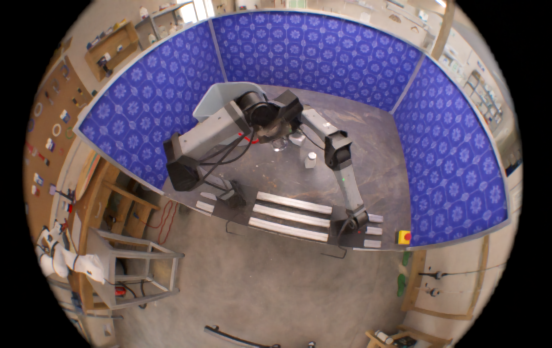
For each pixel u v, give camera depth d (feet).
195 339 2.609
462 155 0.991
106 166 2.309
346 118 3.155
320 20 1.909
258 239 4.297
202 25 2.076
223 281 3.729
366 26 1.661
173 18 3.447
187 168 1.130
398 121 2.958
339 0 5.022
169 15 3.160
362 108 3.325
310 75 3.229
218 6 5.198
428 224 1.562
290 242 4.219
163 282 3.561
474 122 0.661
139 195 5.042
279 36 2.469
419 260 3.136
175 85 2.249
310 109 1.875
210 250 4.159
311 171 2.607
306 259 3.967
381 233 1.959
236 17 2.114
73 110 1.419
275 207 2.364
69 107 1.200
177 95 2.400
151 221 4.554
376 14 4.802
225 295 3.523
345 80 3.039
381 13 4.512
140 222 4.079
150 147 2.122
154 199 4.950
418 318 1.747
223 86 2.608
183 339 2.520
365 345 2.193
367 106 3.368
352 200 1.658
